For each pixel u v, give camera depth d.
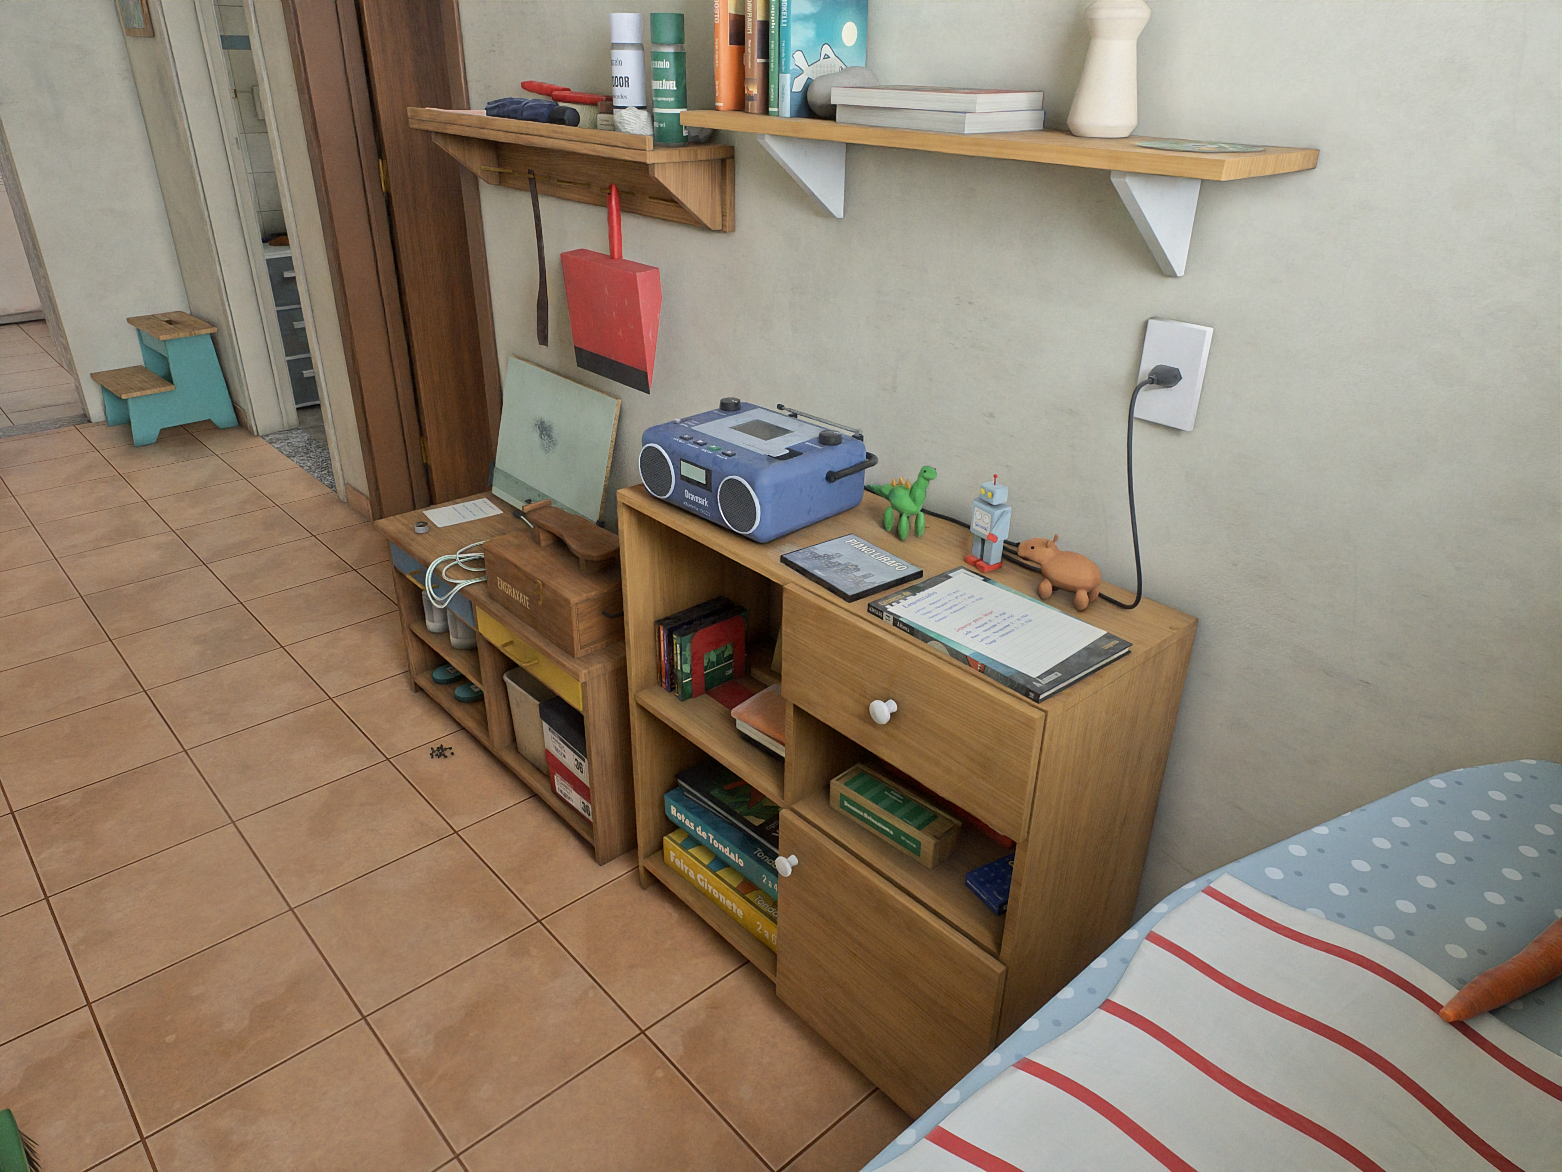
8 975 1.787
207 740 2.386
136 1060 1.644
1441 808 0.881
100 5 3.859
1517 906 0.781
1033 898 1.254
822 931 1.536
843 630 1.295
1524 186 0.943
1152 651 1.235
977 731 1.173
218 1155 1.507
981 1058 1.344
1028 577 1.387
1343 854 0.828
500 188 2.252
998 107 1.191
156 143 4.030
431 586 2.224
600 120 1.769
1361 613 1.162
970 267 1.411
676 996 1.768
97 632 2.805
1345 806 1.243
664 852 1.934
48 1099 1.582
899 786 1.504
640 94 1.667
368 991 1.768
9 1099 1.582
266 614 2.907
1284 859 0.822
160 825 2.129
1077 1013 0.687
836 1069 1.648
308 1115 1.564
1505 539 1.037
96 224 4.077
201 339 4.092
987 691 1.146
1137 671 1.227
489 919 1.915
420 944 1.860
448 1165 1.498
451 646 2.399
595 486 2.213
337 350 3.260
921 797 1.556
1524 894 0.793
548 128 1.750
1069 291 1.311
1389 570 1.126
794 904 1.571
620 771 1.986
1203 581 1.293
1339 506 1.145
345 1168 1.492
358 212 3.009
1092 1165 0.593
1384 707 1.174
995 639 1.215
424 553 2.228
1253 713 1.296
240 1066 1.637
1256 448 1.194
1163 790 1.430
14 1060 1.641
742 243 1.734
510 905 1.947
